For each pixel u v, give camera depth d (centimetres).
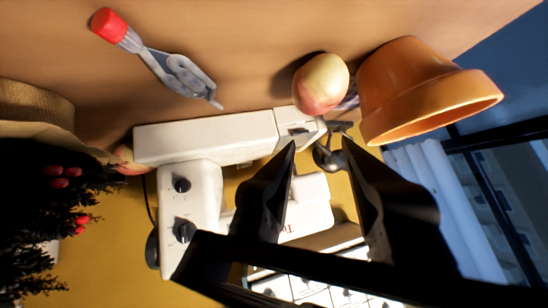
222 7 12.6
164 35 13.7
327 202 32.8
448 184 120.3
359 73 23.9
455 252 123.0
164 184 27.5
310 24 15.8
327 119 45.9
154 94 20.4
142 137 25.7
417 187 6.1
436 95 15.2
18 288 13.8
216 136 27.6
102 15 10.8
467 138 112.4
